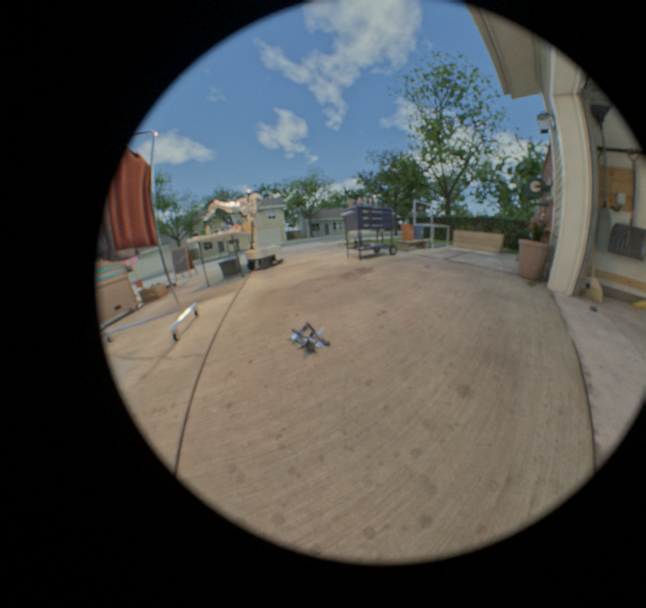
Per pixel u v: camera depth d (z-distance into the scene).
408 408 0.341
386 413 0.329
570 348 0.365
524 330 0.581
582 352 0.311
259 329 0.666
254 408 0.271
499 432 0.211
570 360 0.313
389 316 0.842
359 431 0.275
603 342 0.280
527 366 0.382
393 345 0.616
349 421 0.301
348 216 2.300
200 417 0.156
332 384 0.421
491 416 0.263
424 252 3.031
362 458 0.205
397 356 0.554
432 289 1.191
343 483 0.142
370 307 0.947
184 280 1.694
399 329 0.724
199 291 1.148
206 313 0.727
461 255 2.718
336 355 0.556
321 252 3.558
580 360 0.286
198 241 1.078
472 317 0.771
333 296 1.110
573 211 0.652
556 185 0.922
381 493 0.125
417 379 0.442
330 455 0.203
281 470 0.137
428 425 0.283
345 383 0.430
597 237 0.636
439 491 0.117
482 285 1.222
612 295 0.565
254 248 1.933
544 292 0.960
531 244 1.167
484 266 1.889
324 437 0.247
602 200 0.497
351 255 2.878
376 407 0.348
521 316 0.701
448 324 0.734
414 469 0.175
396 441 0.248
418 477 0.156
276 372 0.430
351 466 0.183
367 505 0.099
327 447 0.222
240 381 0.345
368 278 1.504
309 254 3.366
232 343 0.519
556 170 0.851
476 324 0.704
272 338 0.613
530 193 1.499
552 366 0.333
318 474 0.152
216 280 1.600
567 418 0.144
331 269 1.895
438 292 1.130
